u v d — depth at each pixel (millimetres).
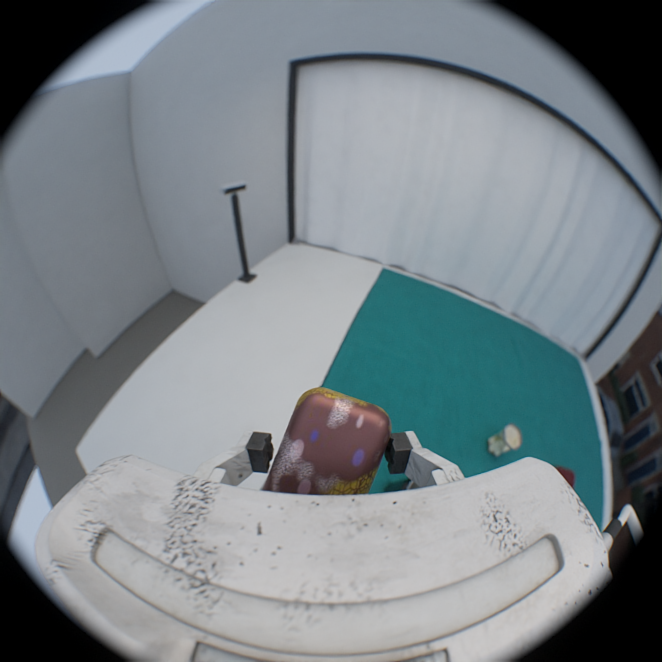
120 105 496
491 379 535
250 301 725
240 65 424
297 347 595
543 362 585
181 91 544
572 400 449
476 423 442
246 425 435
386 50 272
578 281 475
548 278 582
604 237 271
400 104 448
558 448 342
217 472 73
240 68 440
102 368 1416
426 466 80
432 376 543
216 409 453
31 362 783
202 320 652
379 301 757
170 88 512
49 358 1032
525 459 55
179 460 357
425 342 630
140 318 1914
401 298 780
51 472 559
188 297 2174
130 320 1809
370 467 87
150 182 1197
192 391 477
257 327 641
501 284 751
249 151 828
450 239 744
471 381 531
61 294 930
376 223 859
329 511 52
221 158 899
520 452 367
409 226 813
